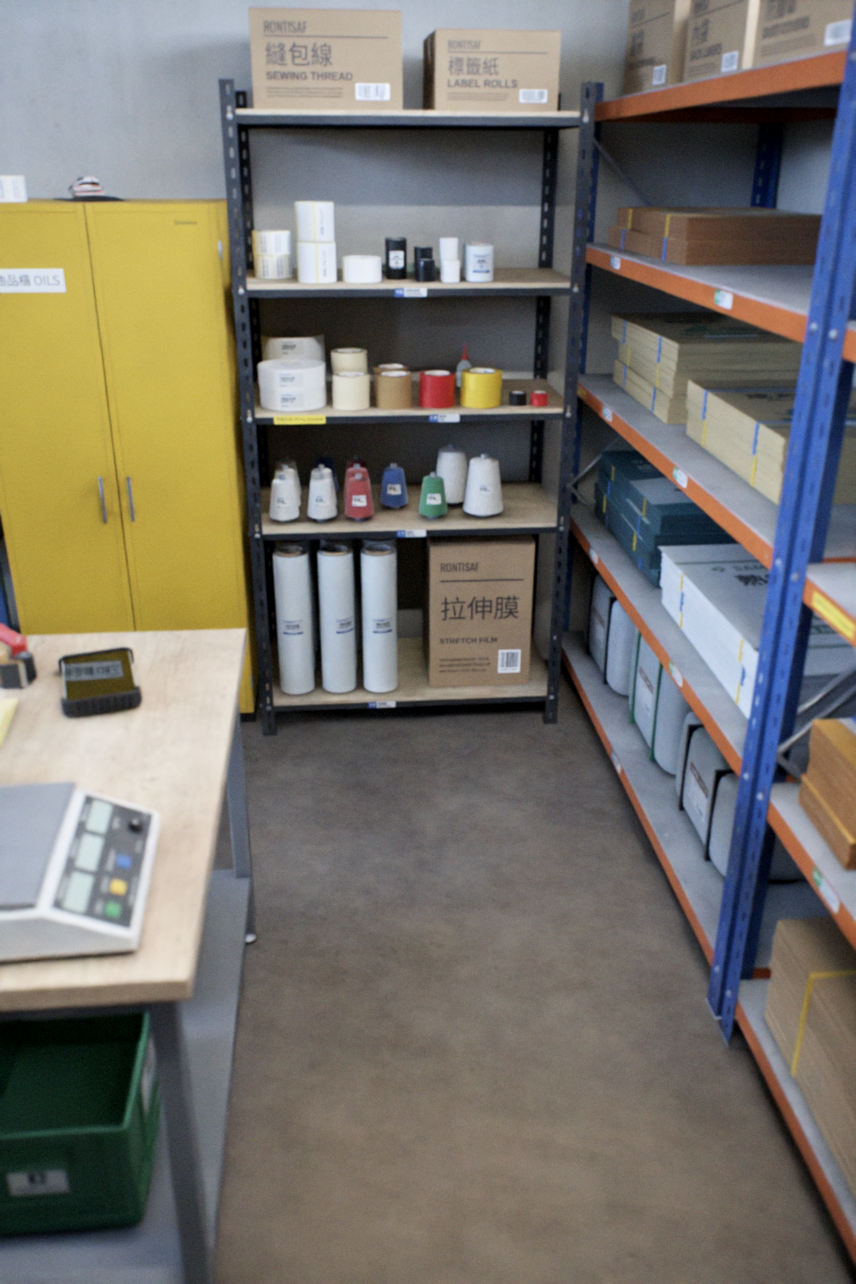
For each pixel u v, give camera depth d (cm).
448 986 247.2
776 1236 189.8
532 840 300.7
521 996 244.3
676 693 294.0
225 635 228.8
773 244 267.2
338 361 322.9
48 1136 159.0
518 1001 242.8
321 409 316.6
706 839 267.0
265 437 363.8
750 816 215.8
